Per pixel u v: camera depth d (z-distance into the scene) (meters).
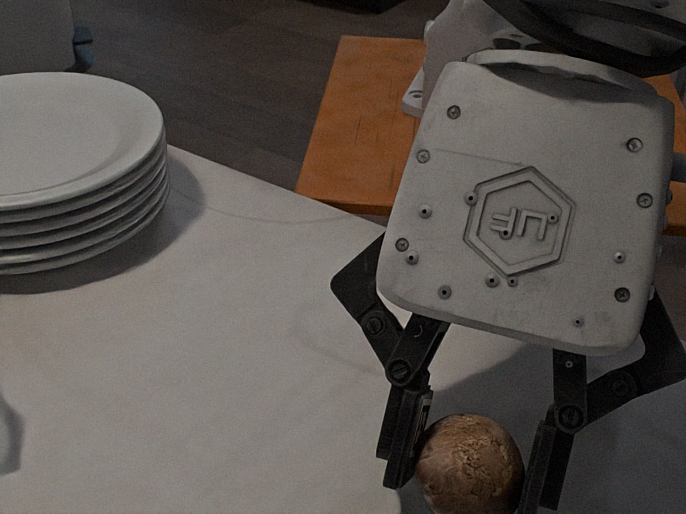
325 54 2.925
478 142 0.336
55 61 2.715
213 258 0.516
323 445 0.400
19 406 0.418
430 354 0.374
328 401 0.423
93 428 0.407
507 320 0.329
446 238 0.337
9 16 2.569
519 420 0.414
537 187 0.330
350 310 0.369
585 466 0.392
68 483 0.381
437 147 0.341
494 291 0.331
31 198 0.456
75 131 0.536
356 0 3.258
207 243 0.528
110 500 0.374
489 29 0.359
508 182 0.331
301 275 0.503
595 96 0.326
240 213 0.555
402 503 0.374
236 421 0.412
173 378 0.434
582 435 0.407
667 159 0.325
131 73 2.789
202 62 2.863
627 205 0.321
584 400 0.335
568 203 0.326
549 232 0.328
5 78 0.574
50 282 0.496
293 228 0.542
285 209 0.559
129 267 0.508
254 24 3.134
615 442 0.403
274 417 0.414
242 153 2.380
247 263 0.512
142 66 2.833
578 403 0.335
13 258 0.470
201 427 0.408
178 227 0.542
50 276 0.500
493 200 0.334
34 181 0.488
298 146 2.415
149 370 0.439
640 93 0.324
